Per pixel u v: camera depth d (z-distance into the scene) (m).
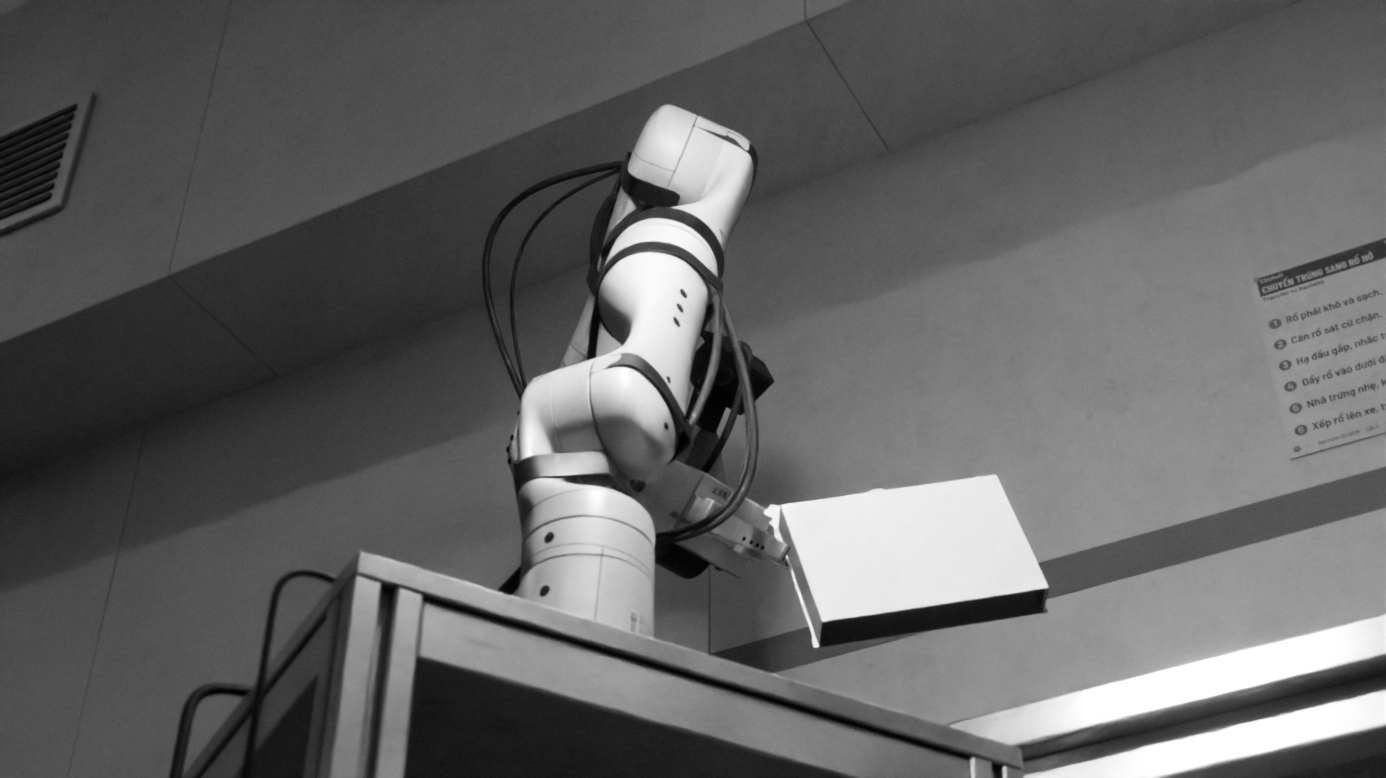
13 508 3.614
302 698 1.066
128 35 3.803
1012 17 2.823
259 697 1.003
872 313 2.856
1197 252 2.633
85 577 3.392
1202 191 2.690
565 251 3.204
